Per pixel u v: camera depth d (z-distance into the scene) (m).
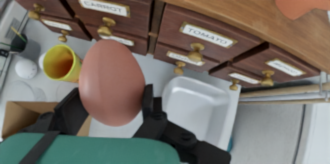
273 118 0.796
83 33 0.298
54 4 0.193
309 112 0.563
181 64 0.329
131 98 0.114
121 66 0.112
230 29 0.163
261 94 0.629
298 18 0.166
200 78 0.451
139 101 0.122
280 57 0.176
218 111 0.417
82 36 0.320
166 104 0.422
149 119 0.090
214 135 0.396
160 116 0.095
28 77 0.360
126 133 0.405
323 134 0.535
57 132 0.068
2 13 0.313
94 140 0.065
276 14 0.160
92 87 0.106
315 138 0.525
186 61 0.307
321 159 0.515
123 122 0.122
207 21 0.161
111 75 0.107
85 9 0.195
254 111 0.995
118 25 0.226
